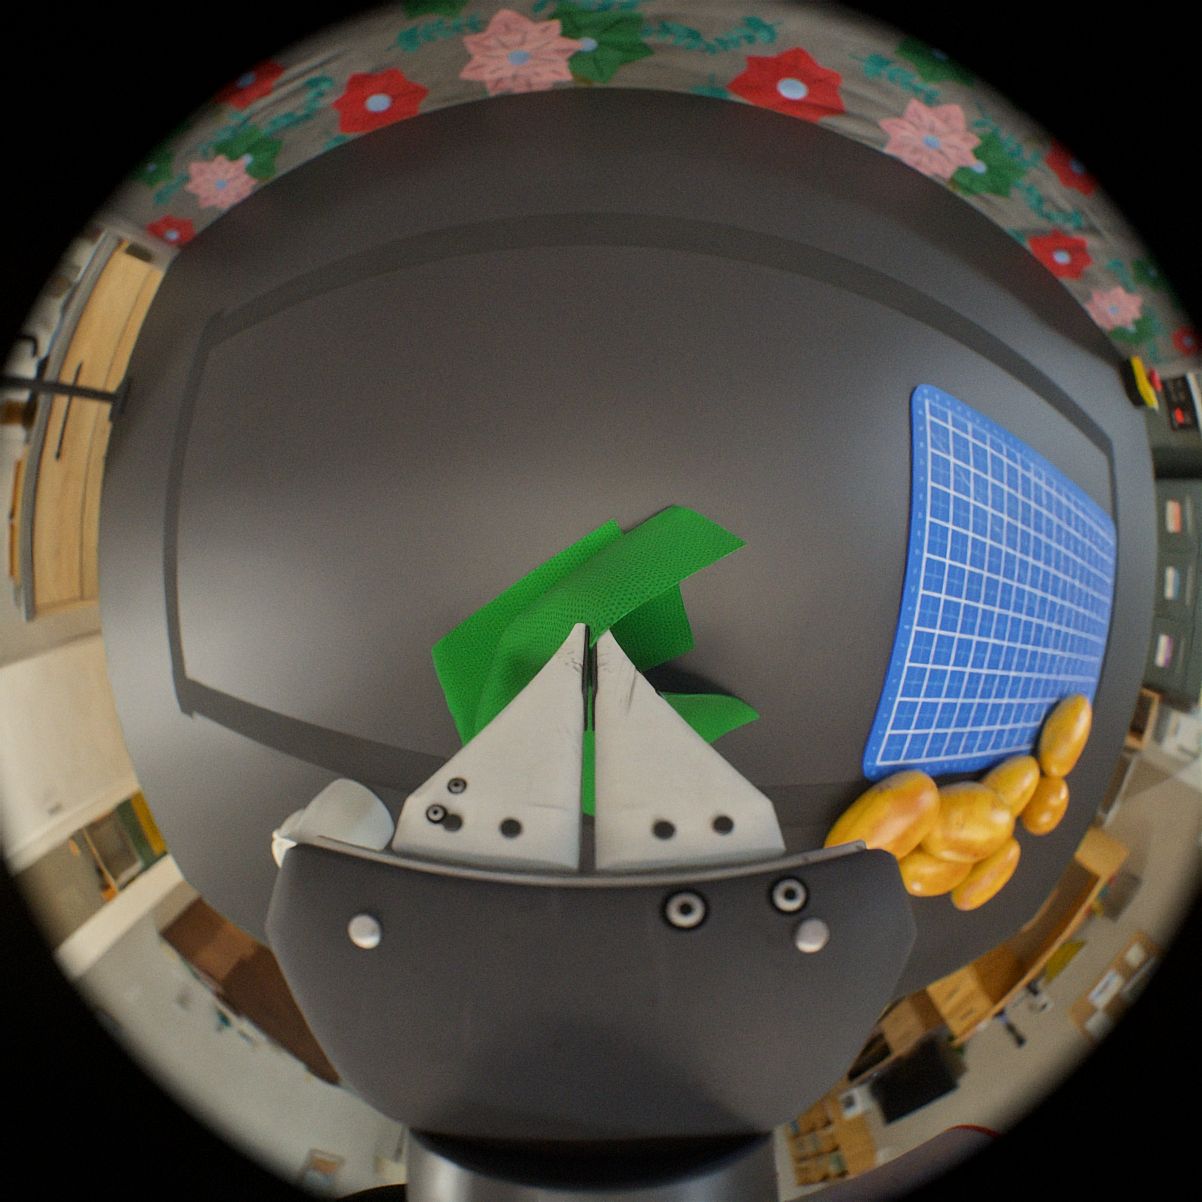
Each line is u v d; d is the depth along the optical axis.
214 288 0.176
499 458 0.212
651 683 0.230
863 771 0.237
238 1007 0.393
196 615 0.232
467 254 0.188
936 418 0.196
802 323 0.193
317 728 0.242
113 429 0.197
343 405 0.207
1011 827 0.165
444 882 0.052
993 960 0.876
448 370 0.204
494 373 0.204
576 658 0.117
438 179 0.171
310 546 0.222
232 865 0.286
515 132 0.160
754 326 0.196
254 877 0.284
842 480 0.209
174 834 0.294
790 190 0.169
